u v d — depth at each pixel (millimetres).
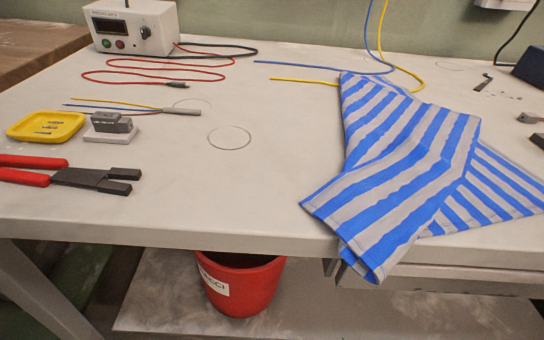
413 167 357
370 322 880
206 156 362
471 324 899
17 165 314
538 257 291
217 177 332
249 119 443
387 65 714
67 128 380
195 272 968
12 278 419
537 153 432
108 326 991
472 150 399
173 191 309
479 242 285
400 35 787
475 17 752
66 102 442
